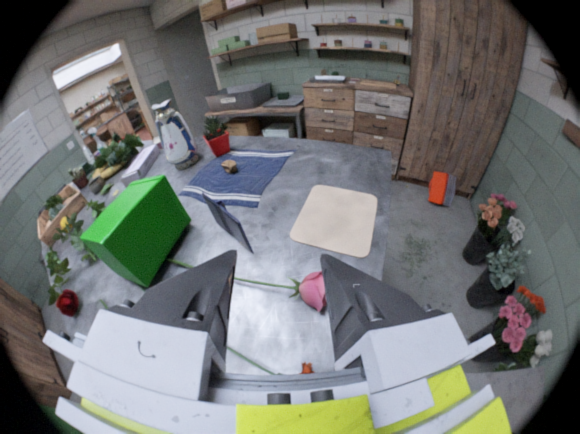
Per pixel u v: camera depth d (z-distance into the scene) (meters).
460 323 0.895
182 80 2.573
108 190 0.678
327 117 1.647
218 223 0.428
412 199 1.664
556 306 0.338
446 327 0.056
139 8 1.261
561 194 0.410
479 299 0.854
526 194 0.725
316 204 0.448
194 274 0.082
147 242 0.323
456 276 1.111
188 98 2.836
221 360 0.065
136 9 1.236
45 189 1.170
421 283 1.140
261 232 0.415
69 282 0.359
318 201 0.454
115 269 0.319
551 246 0.467
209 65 2.937
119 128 4.275
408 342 0.052
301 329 0.278
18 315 0.608
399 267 1.248
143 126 5.456
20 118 0.628
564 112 0.287
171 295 0.065
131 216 0.288
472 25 0.561
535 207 0.632
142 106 2.225
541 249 0.545
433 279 1.139
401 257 1.296
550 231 0.487
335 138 1.774
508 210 0.854
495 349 0.528
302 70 1.786
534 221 0.634
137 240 0.301
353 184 0.488
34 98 0.704
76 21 0.641
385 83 1.347
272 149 0.657
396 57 1.326
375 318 0.064
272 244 0.392
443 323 0.057
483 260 1.132
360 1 1.034
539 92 0.444
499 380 0.153
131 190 0.355
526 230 0.703
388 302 0.074
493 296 0.743
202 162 0.666
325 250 0.369
